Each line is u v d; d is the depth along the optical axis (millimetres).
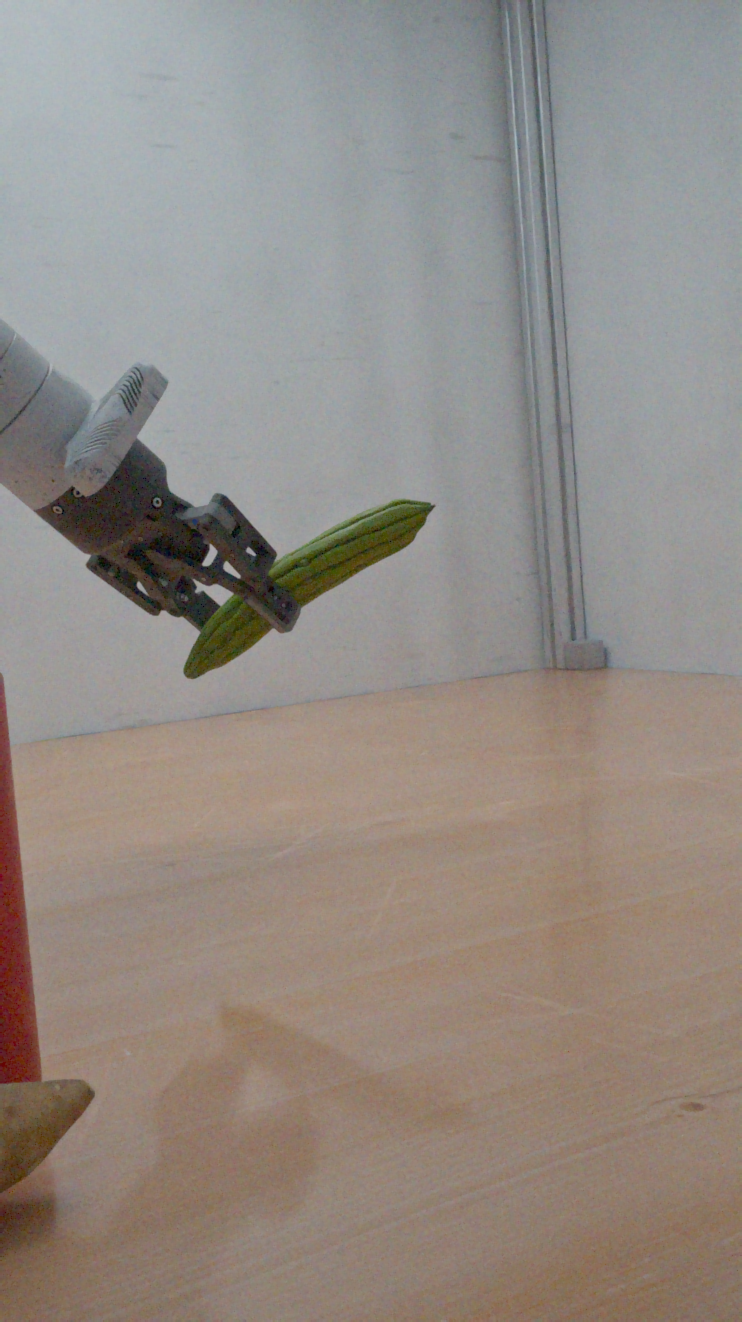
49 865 888
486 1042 523
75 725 1534
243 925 711
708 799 928
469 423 1774
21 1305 364
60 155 1496
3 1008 494
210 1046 542
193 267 1579
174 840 934
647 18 1599
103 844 939
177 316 1573
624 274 1680
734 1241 368
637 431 1691
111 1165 444
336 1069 509
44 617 1512
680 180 1585
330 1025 555
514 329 1800
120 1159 447
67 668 1527
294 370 1646
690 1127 438
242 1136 457
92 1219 408
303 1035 546
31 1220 411
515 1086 480
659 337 1644
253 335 1615
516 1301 348
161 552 839
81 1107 429
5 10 1463
